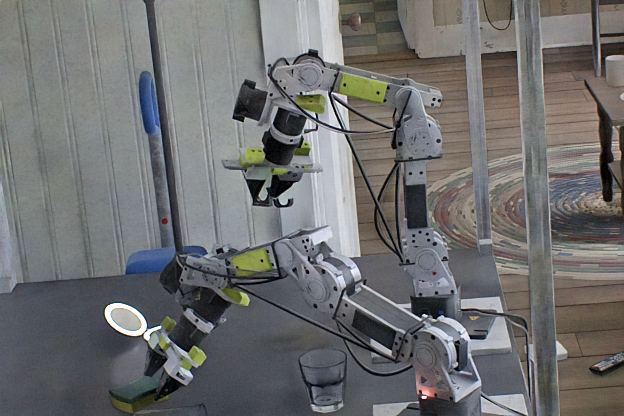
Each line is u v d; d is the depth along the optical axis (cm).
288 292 350.6
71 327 342.5
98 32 397.6
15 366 325.2
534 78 221.3
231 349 323.7
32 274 416.6
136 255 399.6
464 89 794.1
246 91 305.3
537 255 228.8
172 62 399.5
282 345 323.3
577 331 501.9
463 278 349.3
